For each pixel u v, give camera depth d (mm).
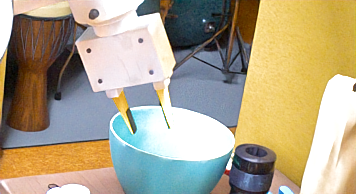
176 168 1264
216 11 4240
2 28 601
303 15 1468
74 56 4215
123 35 1093
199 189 1298
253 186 1276
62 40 3326
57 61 4132
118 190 1415
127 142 1411
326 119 950
